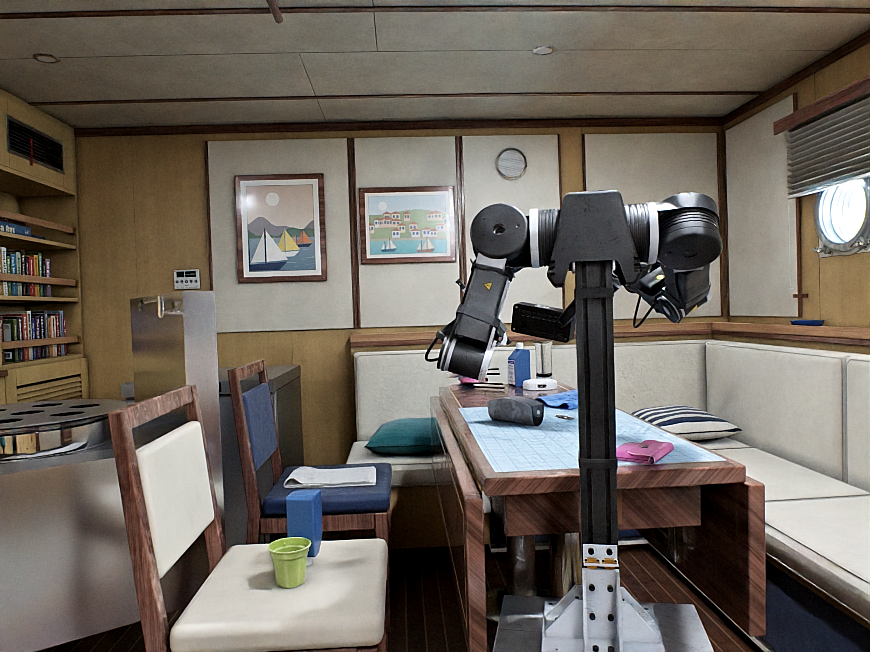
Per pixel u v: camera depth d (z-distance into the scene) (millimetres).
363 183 3289
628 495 1247
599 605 1049
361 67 2550
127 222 3239
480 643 1155
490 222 1060
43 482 1506
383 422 3037
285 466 2680
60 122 3073
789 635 1658
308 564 1456
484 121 3321
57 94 2715
